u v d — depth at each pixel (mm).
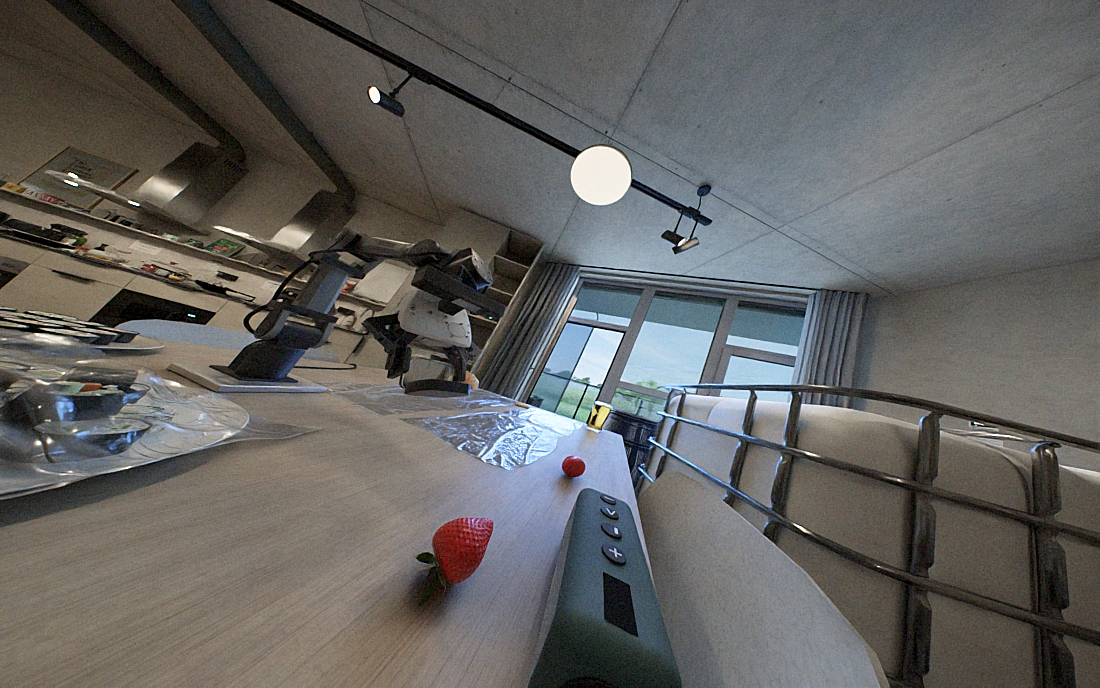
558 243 2665
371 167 2284
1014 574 426
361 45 1125
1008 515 424
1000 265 1542
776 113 1129
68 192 2131
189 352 496
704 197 1646
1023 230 1317
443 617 135
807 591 199
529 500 288
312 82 1611
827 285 2151
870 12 816
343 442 301
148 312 1759
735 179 1474
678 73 1088
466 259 332
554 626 107
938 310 1781
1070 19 737
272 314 425
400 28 1204
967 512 454
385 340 248
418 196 2528
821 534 494
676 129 1302
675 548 369
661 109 1235
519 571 181
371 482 237
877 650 408
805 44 916
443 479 281
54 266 1654
